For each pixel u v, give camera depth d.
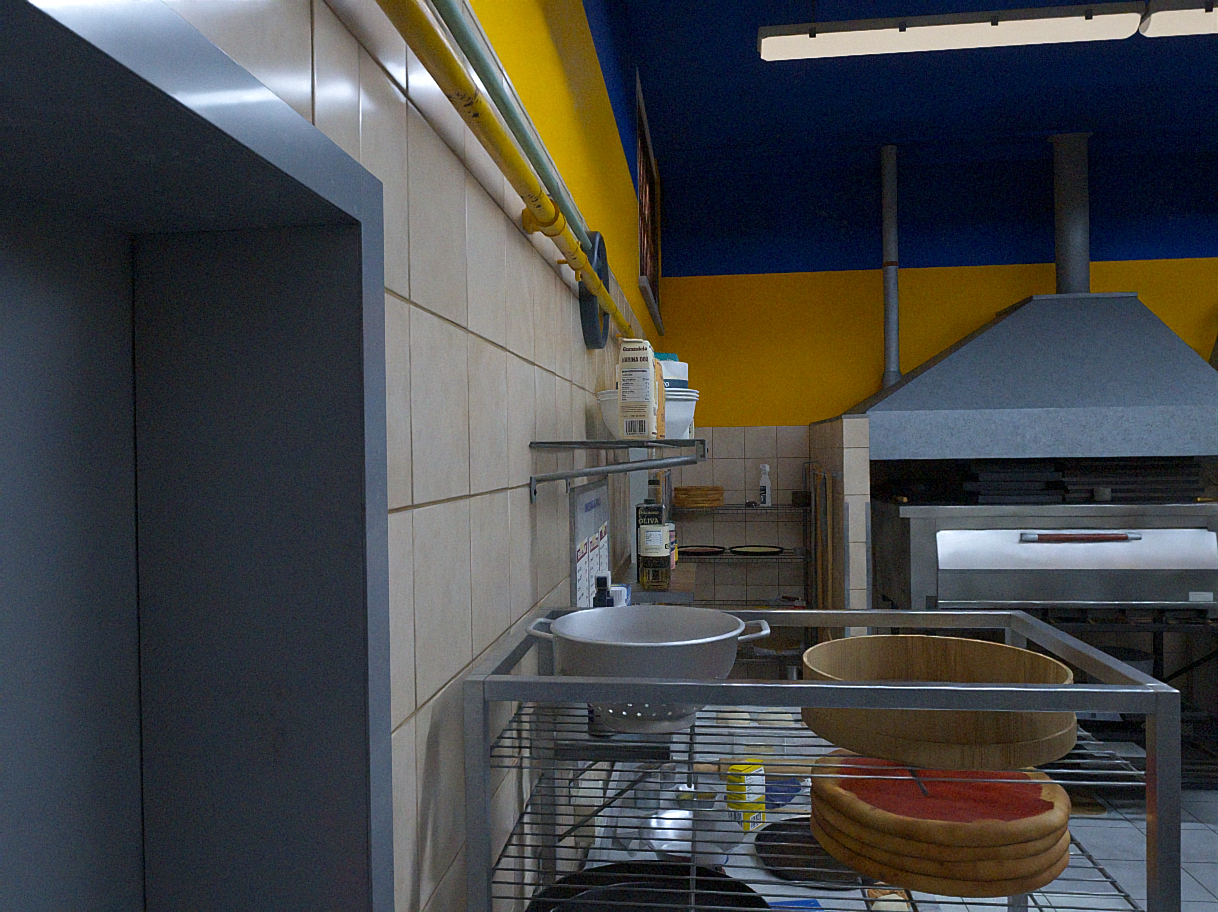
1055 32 2.823
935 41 2.873
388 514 0.755
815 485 5.042
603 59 2.488
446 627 0.914
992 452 4.033
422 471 0.844
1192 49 3.761
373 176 0.718
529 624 1.057
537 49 1.487
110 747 0.685
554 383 1.588
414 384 0.825
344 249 0.694
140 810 0.720
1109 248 5.031
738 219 5.289
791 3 3.343
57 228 0.636
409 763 0.797
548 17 1.599
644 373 1.344
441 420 0.907
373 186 0.717
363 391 0.693
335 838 0.698
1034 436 4.010
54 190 0.595
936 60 3.851
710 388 5.315
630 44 3.445
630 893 1.166
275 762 0.704
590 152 2.171
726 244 5.299
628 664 0.943
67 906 0.635
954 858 0.877
